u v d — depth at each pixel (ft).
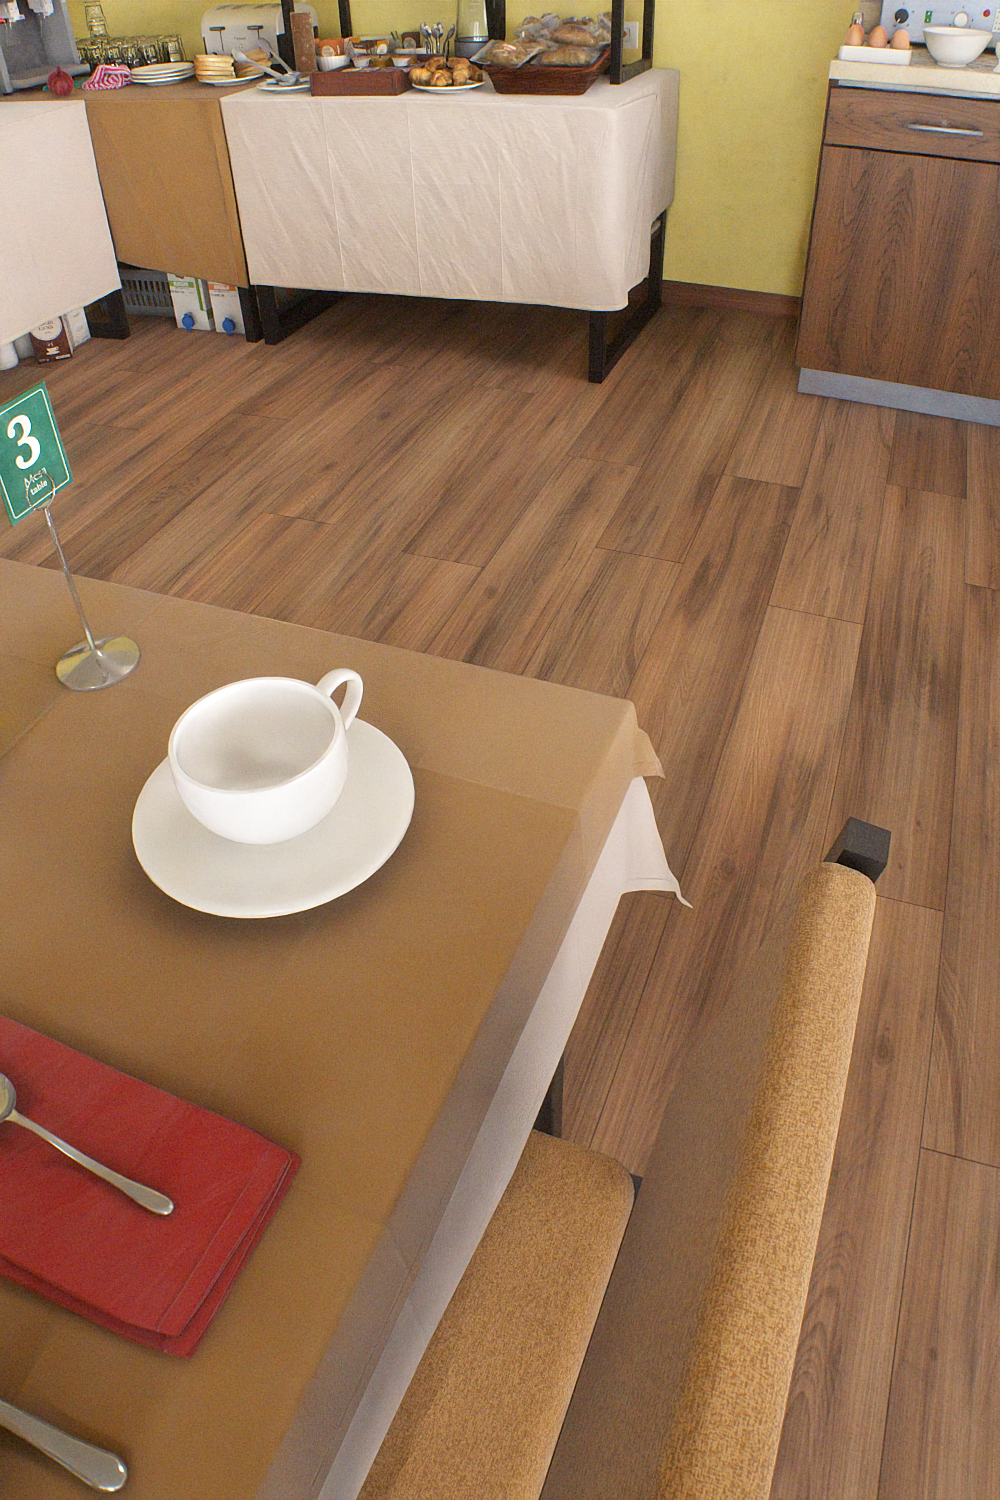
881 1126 3.894
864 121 7.245
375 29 10.054
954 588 6.709
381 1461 1.859
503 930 1.702
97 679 2.203
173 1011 1.585
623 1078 4.107
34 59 10.147
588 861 2.026
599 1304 2.138
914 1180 3.714
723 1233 1.032
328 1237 1.312
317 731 1.887
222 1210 1.302
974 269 7.642
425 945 1.682
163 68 9.696
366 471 8.050
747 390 9.132
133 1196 1.303
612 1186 2.298
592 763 2.000
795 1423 3.093
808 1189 1.056
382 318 10.705
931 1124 3.886
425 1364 2.000
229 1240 1.271
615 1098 4.039
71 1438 1.102
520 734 2.066
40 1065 1.464
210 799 1.638
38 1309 1.230
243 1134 1.388
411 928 1.708
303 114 8.440
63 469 2.015
